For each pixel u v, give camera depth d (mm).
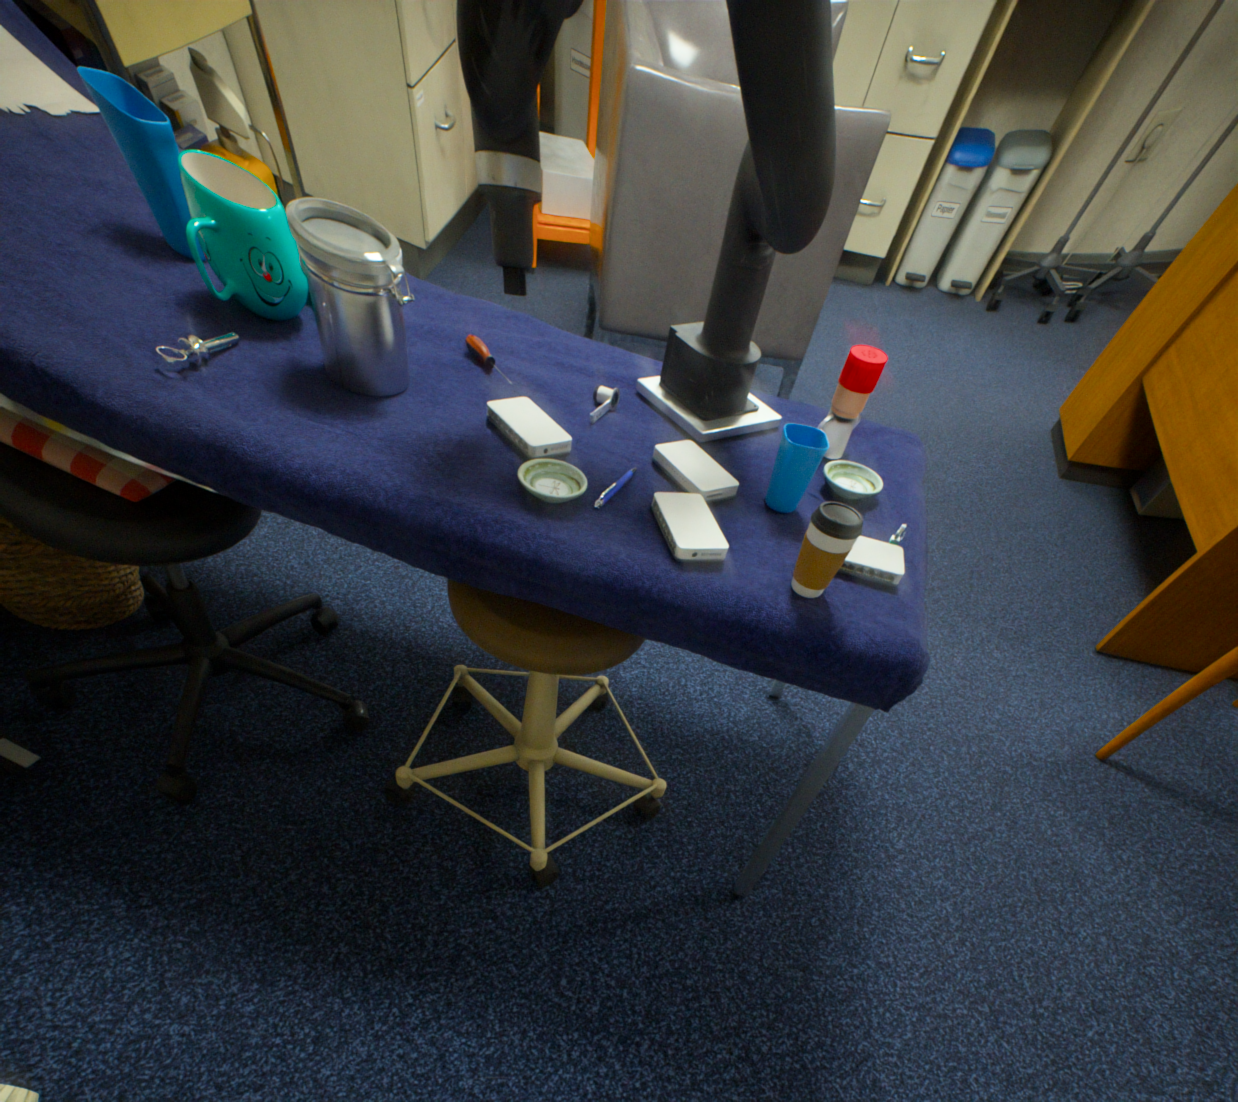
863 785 1662
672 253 2075
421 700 1591
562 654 1030
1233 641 2044
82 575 1445
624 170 1959
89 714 1422
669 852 1455
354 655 1638
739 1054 1225
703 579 913
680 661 1821
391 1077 1111
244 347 1047
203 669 1380
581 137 3656
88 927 1176
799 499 1030
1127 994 1434
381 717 1542
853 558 962
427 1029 1163
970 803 1683
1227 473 1982
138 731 1417
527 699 1304
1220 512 1935
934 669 1972
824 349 3217
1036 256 3933
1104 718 1958
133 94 1094
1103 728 1931
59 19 1941
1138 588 2384
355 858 1327
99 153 1214
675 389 1160
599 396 1135
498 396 1111
